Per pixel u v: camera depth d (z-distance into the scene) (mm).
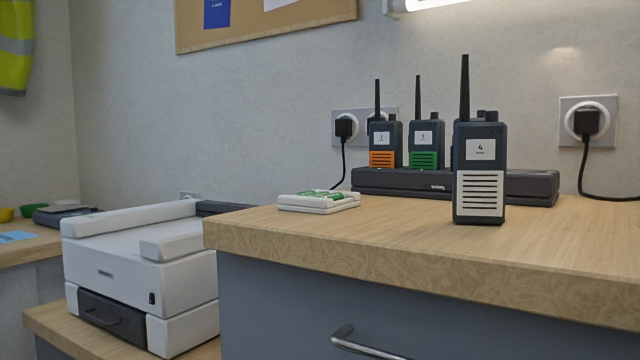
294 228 478
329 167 994
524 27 732
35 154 1555
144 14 1345
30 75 1527
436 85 831
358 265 419
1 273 1033
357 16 907
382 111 893
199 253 776
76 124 1664
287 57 1034
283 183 1078
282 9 1014
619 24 653
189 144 1275
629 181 665
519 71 743
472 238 417
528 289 331
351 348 410
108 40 1478
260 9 1052
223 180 1204
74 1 1592
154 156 1382
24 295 1078
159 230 969
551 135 724
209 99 1206
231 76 1148
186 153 1287
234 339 565
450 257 365
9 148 1484
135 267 751
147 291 737
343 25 937
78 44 1601
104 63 1506
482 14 769
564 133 705
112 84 1488
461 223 479
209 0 1151
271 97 1074
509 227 462
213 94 1195
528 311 333
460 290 362
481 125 461
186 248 747
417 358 414
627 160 664
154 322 734
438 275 373
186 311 758
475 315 377
